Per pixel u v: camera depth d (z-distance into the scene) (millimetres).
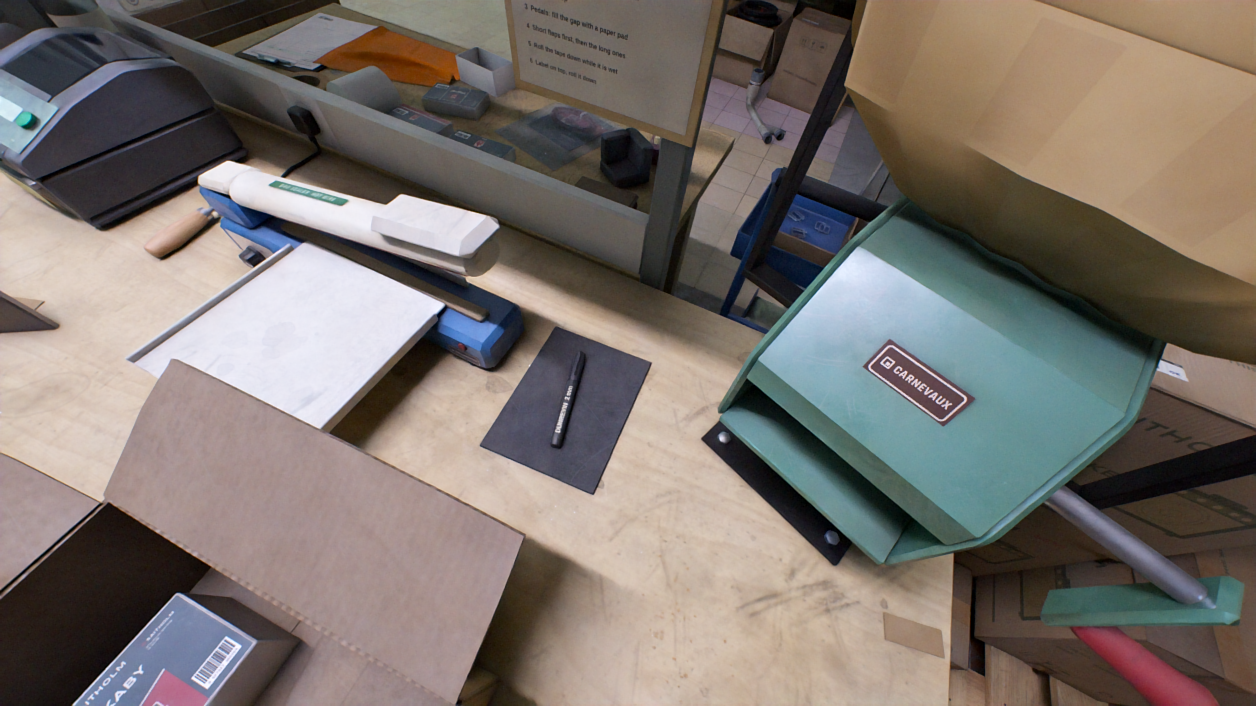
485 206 704
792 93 2812
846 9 3701
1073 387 244
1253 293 197
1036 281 290
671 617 422
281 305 500
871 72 257
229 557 287
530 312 616
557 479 485
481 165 637
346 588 275
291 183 503
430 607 267
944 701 404
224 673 320
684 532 468
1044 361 251
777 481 502
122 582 338
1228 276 198
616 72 435
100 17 702
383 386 532
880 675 411
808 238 880
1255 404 556
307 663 376
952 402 266
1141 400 241
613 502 479
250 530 287
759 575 450
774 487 498
